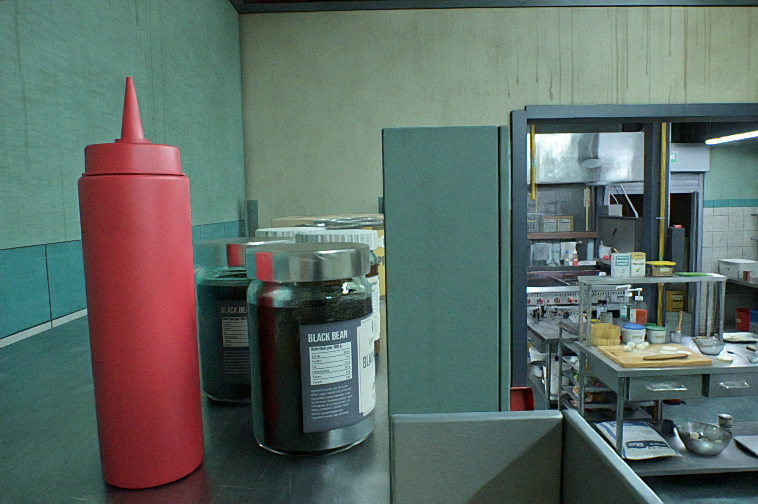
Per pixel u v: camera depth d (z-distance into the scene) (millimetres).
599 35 1676
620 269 3533
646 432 3382
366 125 1698
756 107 1686
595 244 6680
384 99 1691
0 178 587
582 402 3699
